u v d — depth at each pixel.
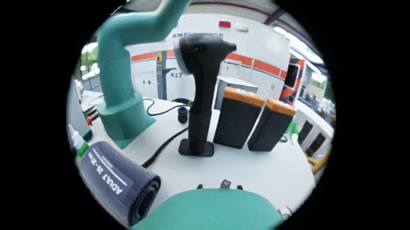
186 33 1.289
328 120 1.506
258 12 1.209
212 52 0.073
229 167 0.148
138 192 0.056
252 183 0.117
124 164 0.081
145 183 0.069
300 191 0.067
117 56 0.098
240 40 1.171
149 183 0.079
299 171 0.111
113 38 0.072
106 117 0.120
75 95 0.067
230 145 0.186
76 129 0.076
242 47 1.231
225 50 0.076
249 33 1.047
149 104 0.324
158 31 0.118
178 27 1.232
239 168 0.146
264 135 0.153
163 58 1.230
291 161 0.143
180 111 0.225
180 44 0.069
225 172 0.139
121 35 0.081
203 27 1.176
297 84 0.996
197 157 0.160
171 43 1.438
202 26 1.167
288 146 0.189
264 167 0.143
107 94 0.117
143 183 0.068
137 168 0.087
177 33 1.307
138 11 1.321
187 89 1.892
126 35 0.088
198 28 1.202
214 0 1.259
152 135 0.196
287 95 1.295
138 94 0.208
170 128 0.225
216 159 0.163
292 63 1.021
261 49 1.141
